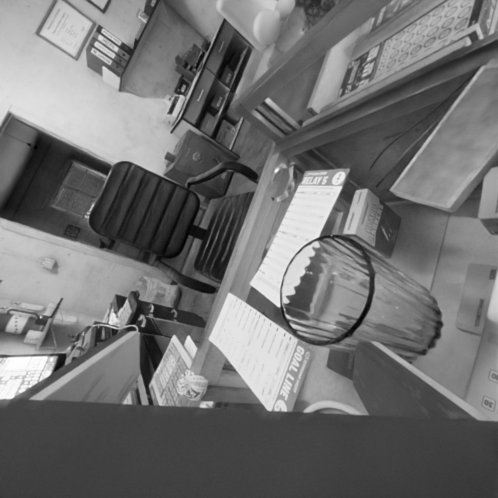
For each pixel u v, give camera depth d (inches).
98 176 224.02
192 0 104.74
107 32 89.46
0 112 84.32
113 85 99.83
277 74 13.28
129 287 109.03
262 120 17.65
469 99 7.89
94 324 44.84
